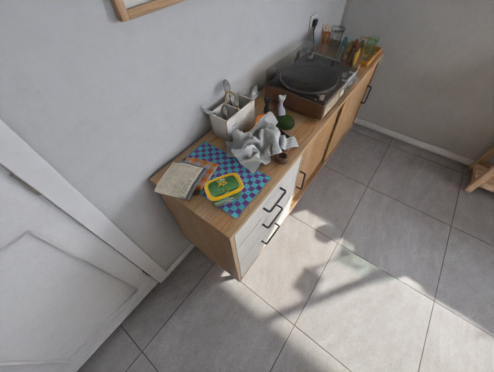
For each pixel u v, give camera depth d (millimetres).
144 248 1136
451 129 1861
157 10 659
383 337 1225
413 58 1714
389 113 2076
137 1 597
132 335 1261
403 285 1381
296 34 1363
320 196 1793
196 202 843
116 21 590
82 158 683
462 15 1427
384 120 2145
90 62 586
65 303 895
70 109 599
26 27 468
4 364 793
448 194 1773
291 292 1373
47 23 490
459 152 1934
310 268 1457
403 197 1767
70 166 666
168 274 1445
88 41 562
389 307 1311
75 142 647
